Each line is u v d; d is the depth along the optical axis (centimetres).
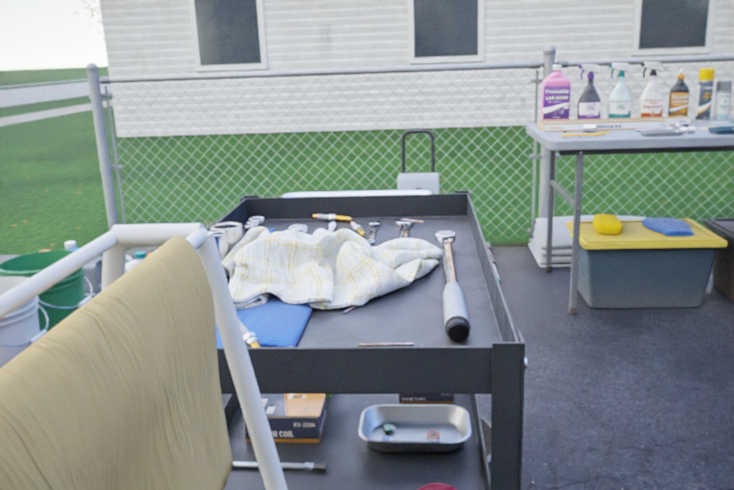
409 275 94.3
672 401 219.6
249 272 93.5
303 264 95.9
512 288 327.6
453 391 65.4
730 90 315.0
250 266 93.7
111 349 29.8
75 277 266.3
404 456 110.1
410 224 126.0
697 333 269.7
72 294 267.1
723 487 176.6
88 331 29.0
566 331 276.2
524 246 396.6
